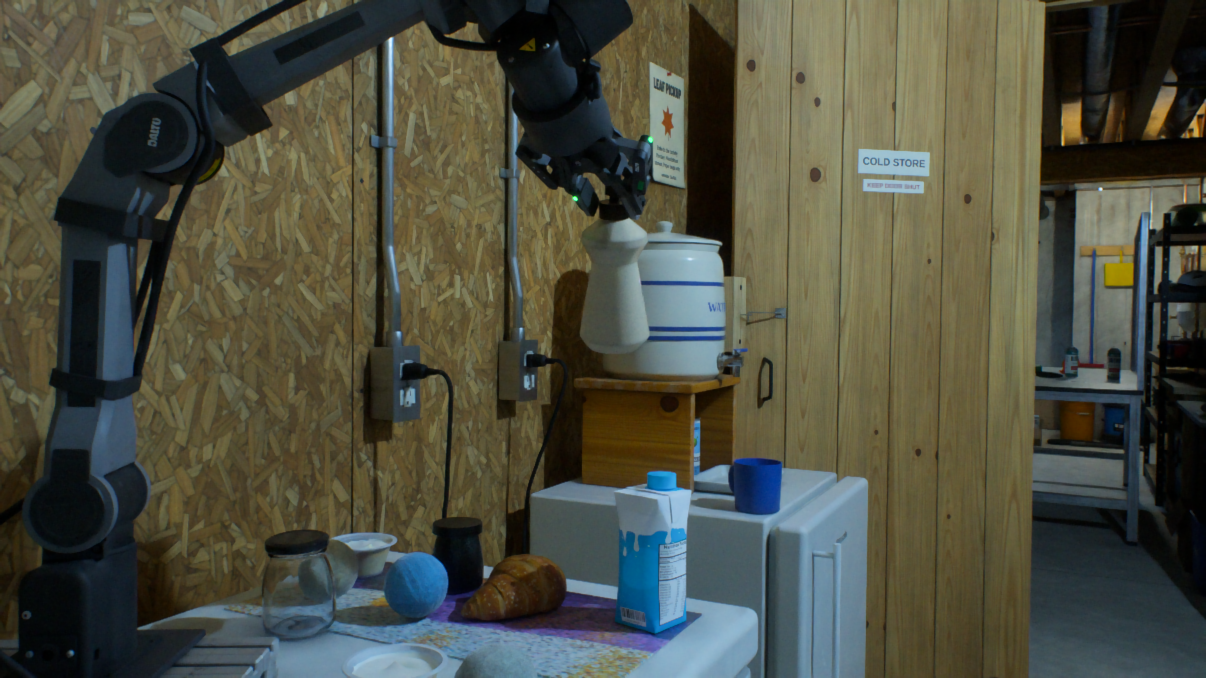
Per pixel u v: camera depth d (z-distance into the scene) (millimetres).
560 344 1864
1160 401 5723
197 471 1097
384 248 1363
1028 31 2467
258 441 1178
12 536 909
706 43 2552
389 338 1359
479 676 687
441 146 1501
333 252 1288
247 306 1157
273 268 1193
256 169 1165
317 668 834
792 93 2317
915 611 2444
